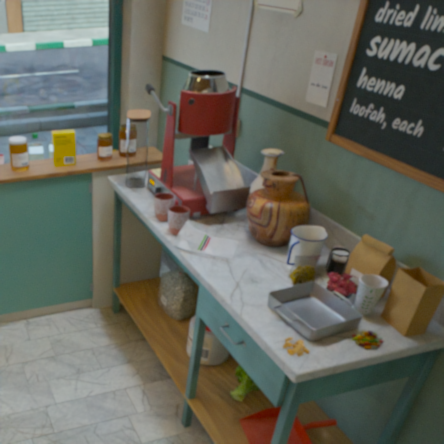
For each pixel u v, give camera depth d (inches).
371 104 66.46
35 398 100.45
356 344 60.24
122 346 112.78
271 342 60.80
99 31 496.94
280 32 80.75
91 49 416.94
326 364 57.53
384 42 62.96
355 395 80.06
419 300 58.25
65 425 94.73
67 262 114.97
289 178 73.62
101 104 263.93
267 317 64.79
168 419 95.48
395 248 67.76
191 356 84.72
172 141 84.86
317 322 63.58
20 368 107.57
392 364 63.44
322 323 63.40
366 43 65.44
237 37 91.41
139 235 116.32
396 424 70.42
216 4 95.56
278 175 77.39
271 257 76.84
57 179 103.30
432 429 67.58
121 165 104.98
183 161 119.58
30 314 121.49
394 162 64.37
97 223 111.51
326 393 62.91
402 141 63.16
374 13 63.52
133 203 93.57
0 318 119.70
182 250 79.02
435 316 63.26
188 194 86.60
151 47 117.97
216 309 71.90
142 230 115.79
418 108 60.32
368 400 77.61
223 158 86.41
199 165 83.24
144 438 91.94
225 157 86.54
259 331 62.53
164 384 102.98
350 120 70.19
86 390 101.99
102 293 122.57
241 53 91.18
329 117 74.40
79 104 261.10
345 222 75.28
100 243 114.58
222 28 95.19
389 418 71.31
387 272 65.42
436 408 66.38
